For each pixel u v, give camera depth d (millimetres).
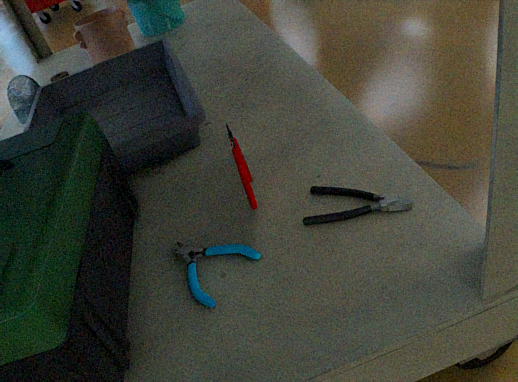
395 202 572
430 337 445
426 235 529
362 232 561
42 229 428
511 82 296
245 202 672
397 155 663
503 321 470
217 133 863
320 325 473
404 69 1372
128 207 696
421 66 1359
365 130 737
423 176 612
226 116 910
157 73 1219
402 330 442
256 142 799
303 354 451
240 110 914
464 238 510
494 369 612
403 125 1137
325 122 790
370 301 479
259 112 885
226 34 1338
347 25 1792
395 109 1206
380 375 462
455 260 490
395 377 473
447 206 557
